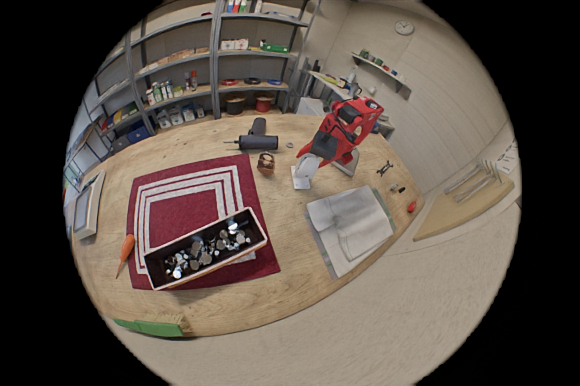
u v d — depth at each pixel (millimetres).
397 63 691
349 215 360
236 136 432
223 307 201
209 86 1172
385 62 798
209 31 600
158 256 175
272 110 1916
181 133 380
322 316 192
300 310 238
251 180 363
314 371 57
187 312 163
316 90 1969
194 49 681
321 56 1414
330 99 1539
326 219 363
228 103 1477
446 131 580
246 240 243
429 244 213
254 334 171
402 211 482
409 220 471
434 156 766
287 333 162
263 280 257
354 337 100
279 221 334
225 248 252
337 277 297
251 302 225
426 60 399
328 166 472
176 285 179
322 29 958
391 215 449
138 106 670
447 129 564
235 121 470
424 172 900
